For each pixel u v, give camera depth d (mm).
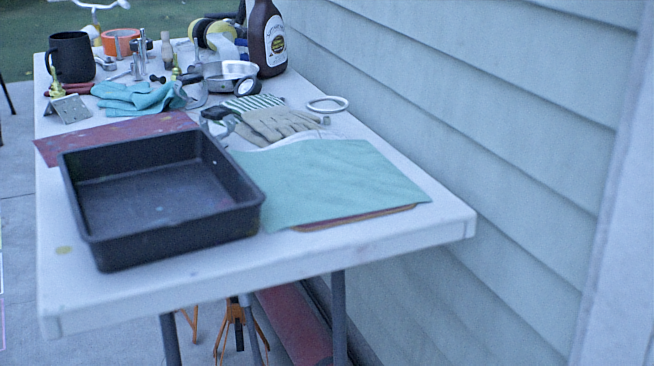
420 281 1283
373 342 1563
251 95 1333
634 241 697
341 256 862
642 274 695
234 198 949
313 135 1133
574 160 808
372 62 1289
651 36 653
